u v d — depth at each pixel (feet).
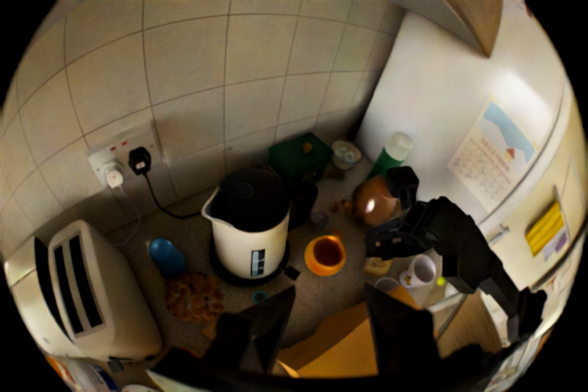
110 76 0.775
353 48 1.697
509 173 1.221
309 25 1.295
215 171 1.887
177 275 1.260
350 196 2.194
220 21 0.960
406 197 1.031
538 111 0.721
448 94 1.529
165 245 1.237
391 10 1.490
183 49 0.968
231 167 1.980
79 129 0.813
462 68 1.285
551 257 1.806
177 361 0.227
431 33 1.353
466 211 1.751
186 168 1.648
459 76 1.350
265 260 1.273
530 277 2.568
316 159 1.873
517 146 1.072
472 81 1.260
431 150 1.918
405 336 0.240
